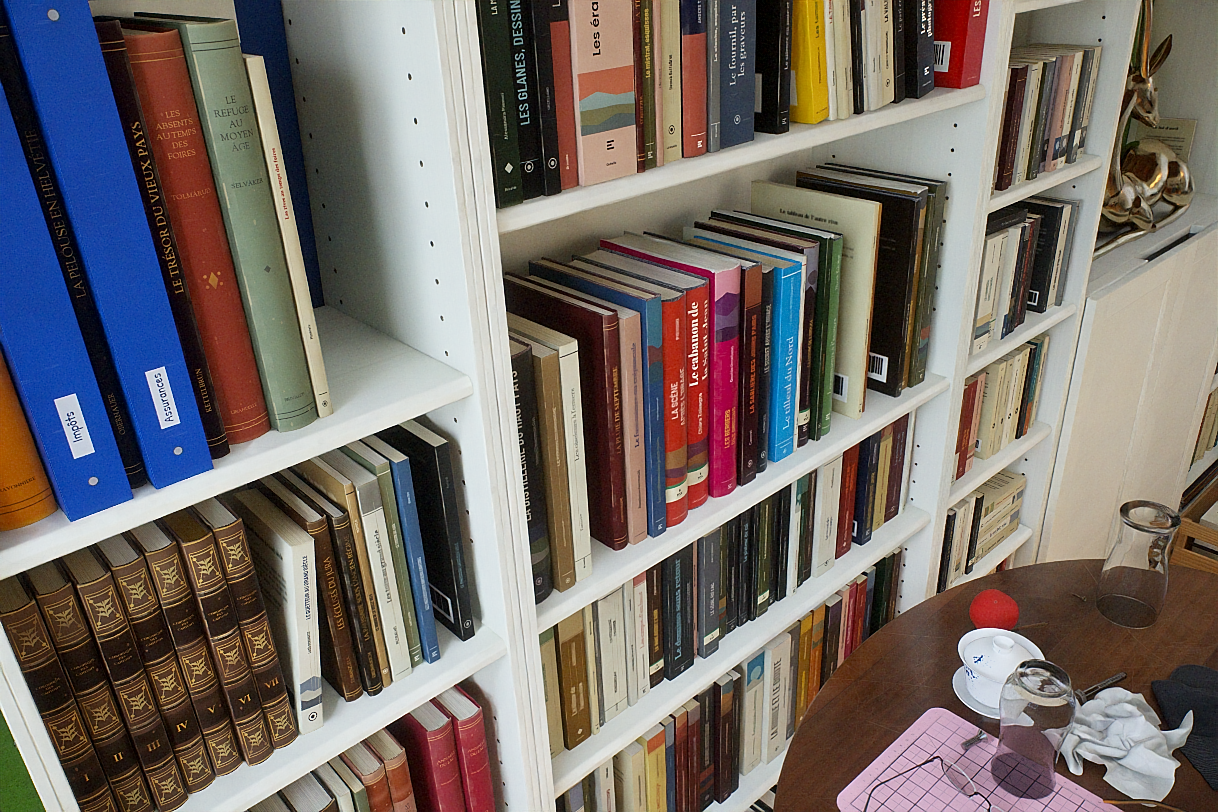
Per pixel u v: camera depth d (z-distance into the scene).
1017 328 1.527
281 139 0.859
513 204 0.773
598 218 1.180
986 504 1.695
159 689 0.715
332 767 0.904
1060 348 1.656
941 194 1.242
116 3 0.729
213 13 0.778
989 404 1.574
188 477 0.658
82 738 0.686
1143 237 1.883
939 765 1.119
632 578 1.068
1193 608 1.348
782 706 1.394
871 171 1.319
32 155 0.547
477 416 0.804
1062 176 1.423
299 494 0.800
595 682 1.076
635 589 1.082
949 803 1.071
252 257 0.653
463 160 0.710
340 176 0.845
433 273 0.778
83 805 0.702
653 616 1.125
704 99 0.887
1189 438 2.288
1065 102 1.388
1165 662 1.255
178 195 0.617
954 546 1.623
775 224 1.155
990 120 1.216
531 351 0.855
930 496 1.474
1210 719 1.149
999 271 1.436
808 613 1.389
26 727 0.621
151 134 0.598
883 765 1.123
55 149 0.544
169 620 0.705
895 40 1.063
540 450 0.902
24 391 0.573
